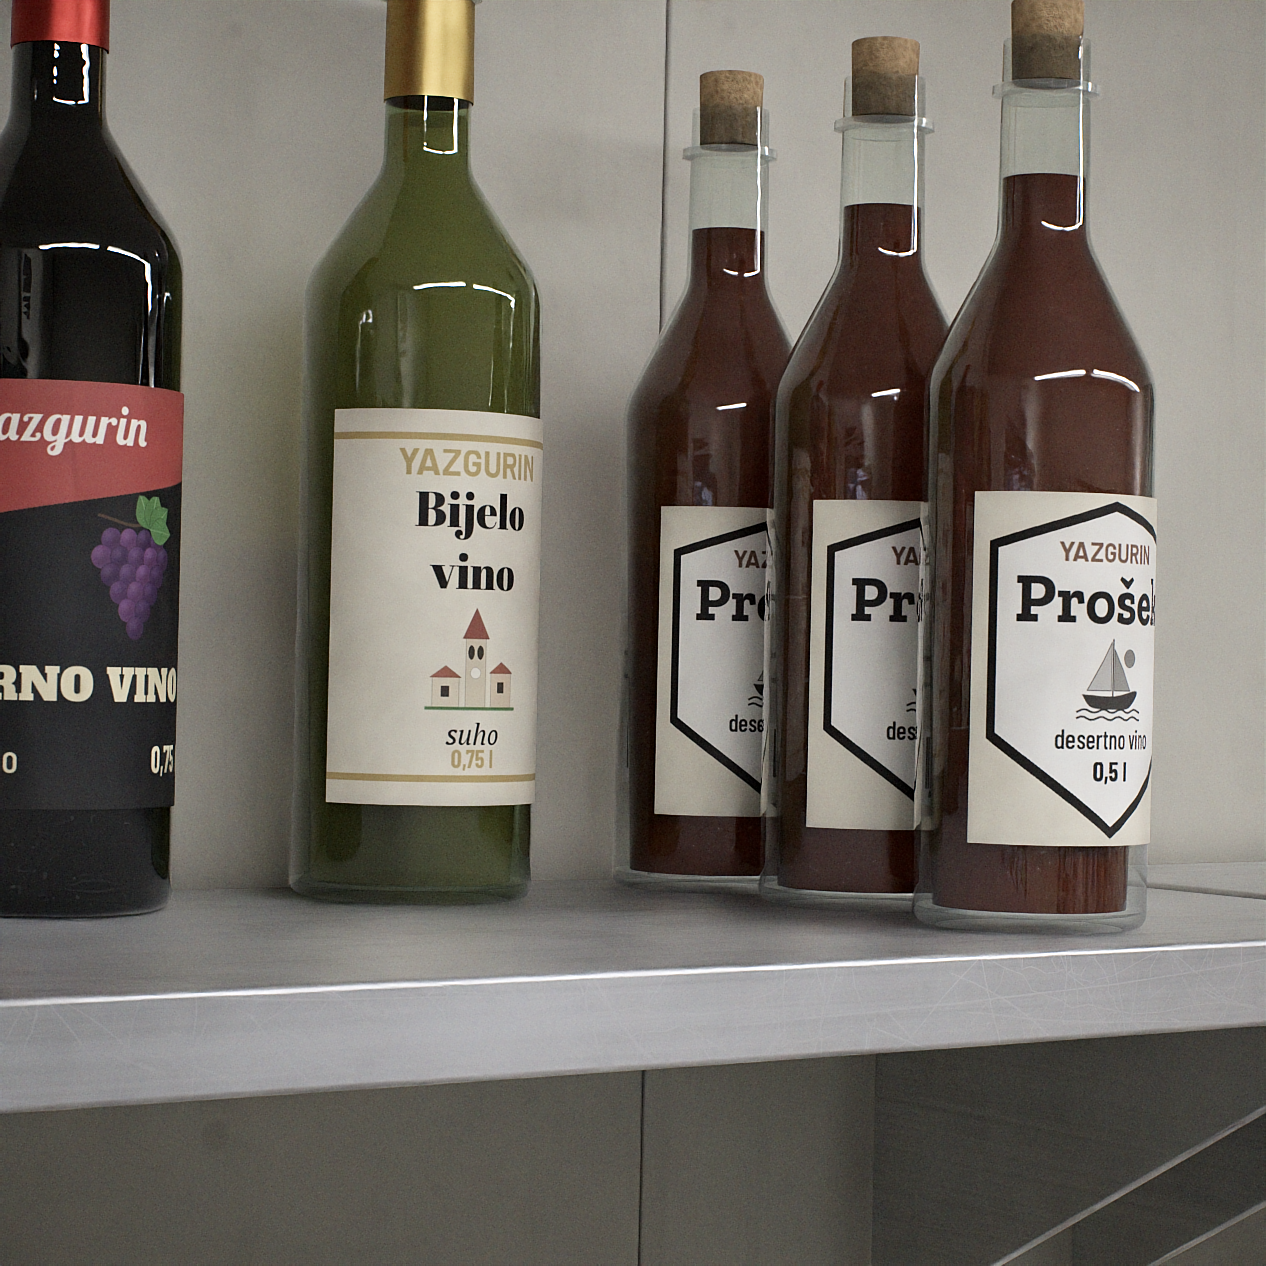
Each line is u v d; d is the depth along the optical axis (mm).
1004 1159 1082
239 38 997
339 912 907
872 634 944
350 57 1020
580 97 1072
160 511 879
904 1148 1126
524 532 951
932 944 846
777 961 788
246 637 1000
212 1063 694
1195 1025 871
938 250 1166
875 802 943
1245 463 1260
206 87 990
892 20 1152
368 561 933
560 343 1068
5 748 857
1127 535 886
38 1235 960
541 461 967
